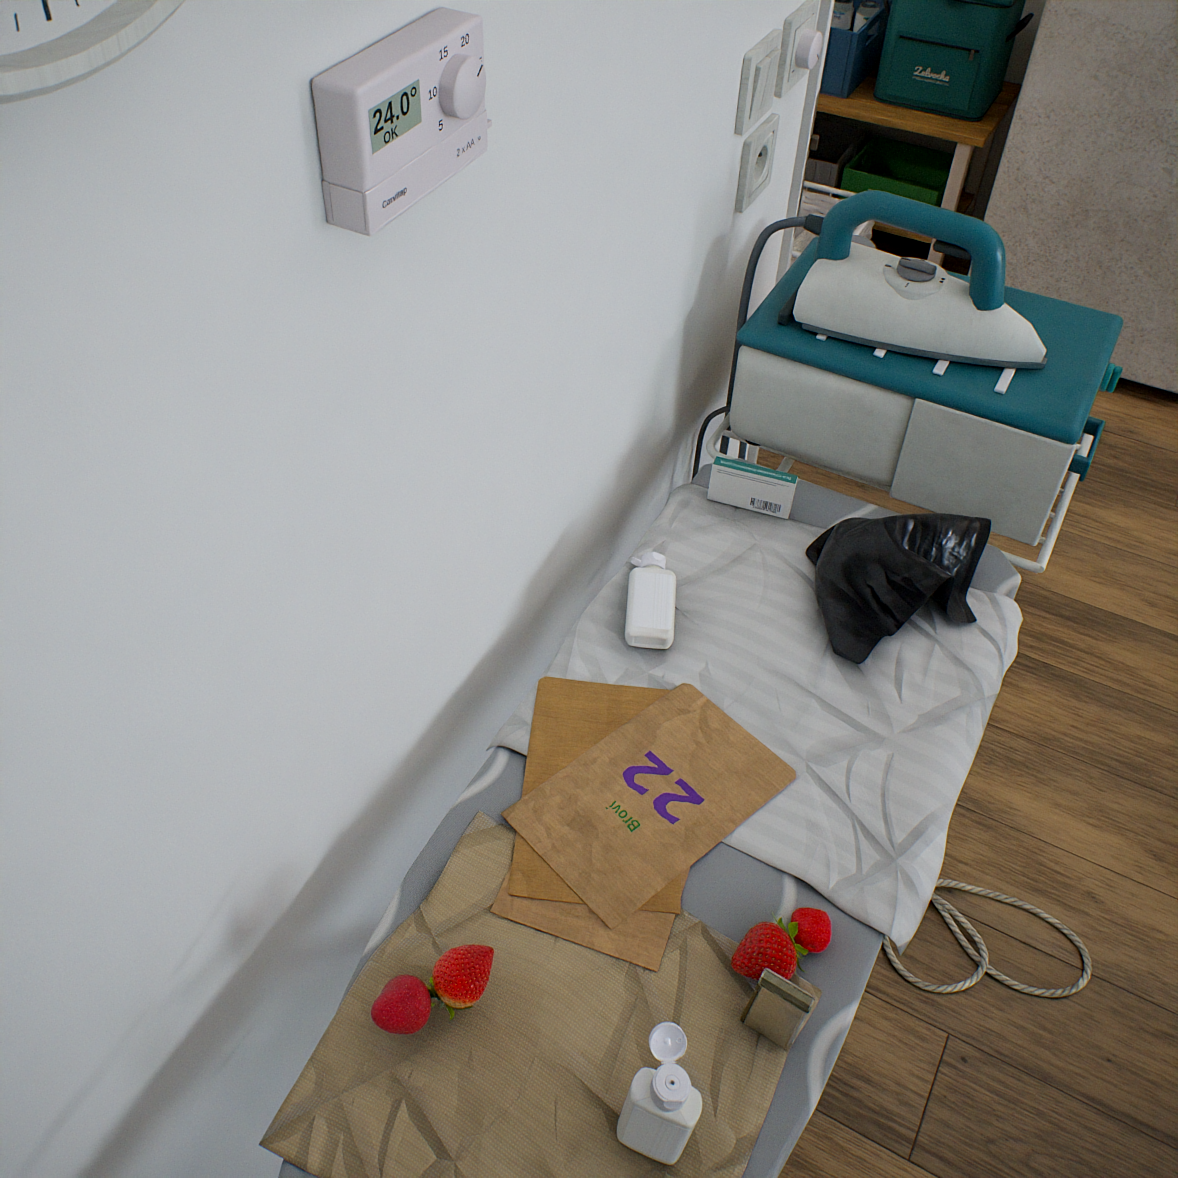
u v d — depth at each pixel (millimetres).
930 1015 1739
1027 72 2542
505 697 1172
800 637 1091
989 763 2068
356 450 764
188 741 710
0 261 475
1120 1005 1749
